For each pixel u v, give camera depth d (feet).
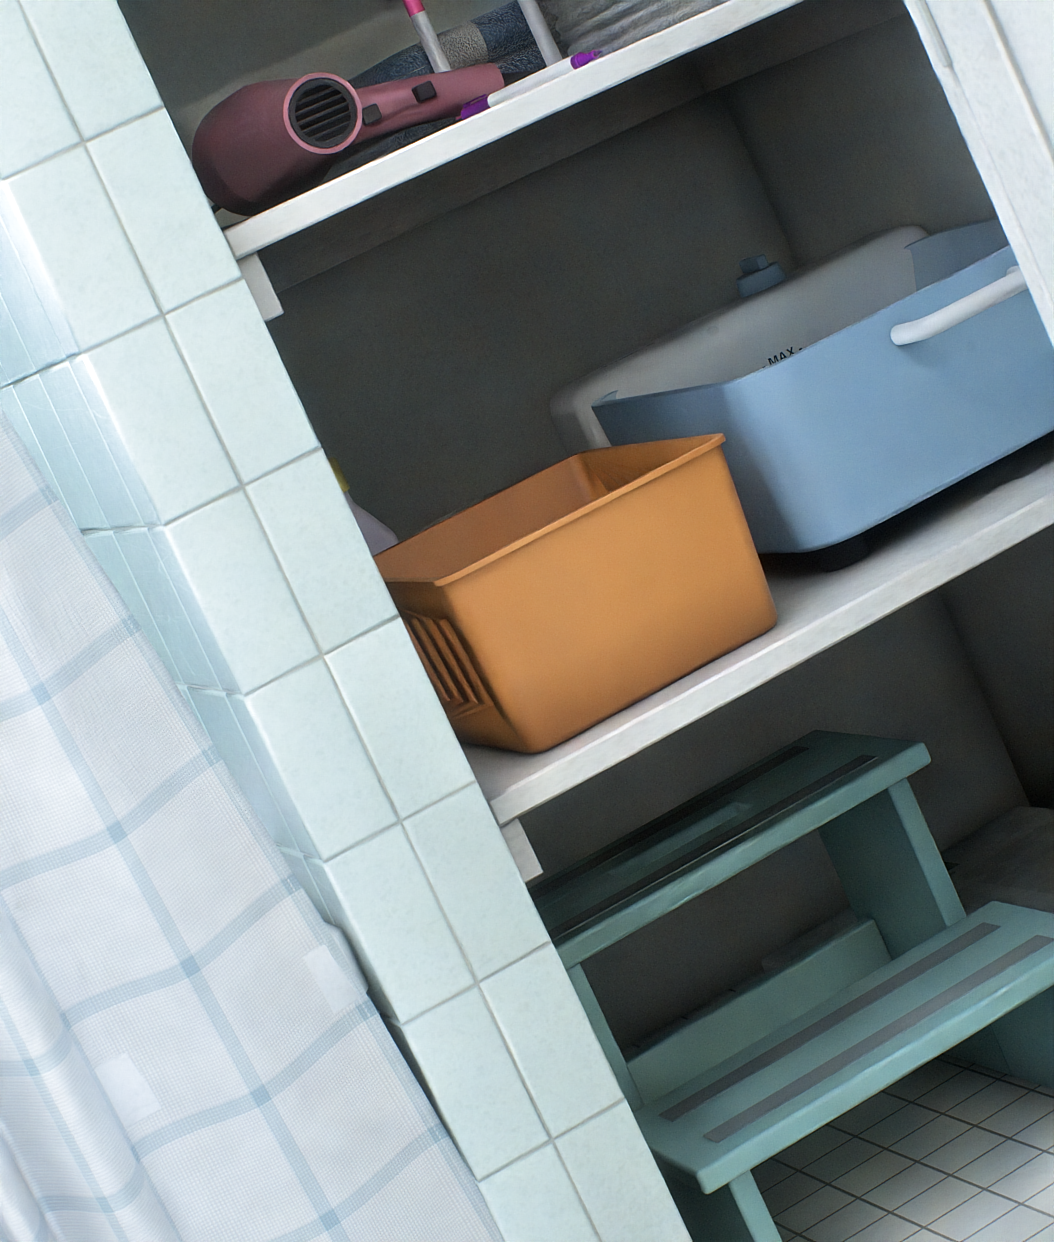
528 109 5.830
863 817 7.067
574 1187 5.780
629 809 8.496
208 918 5.469
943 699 8.830
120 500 5.761
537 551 5.946
